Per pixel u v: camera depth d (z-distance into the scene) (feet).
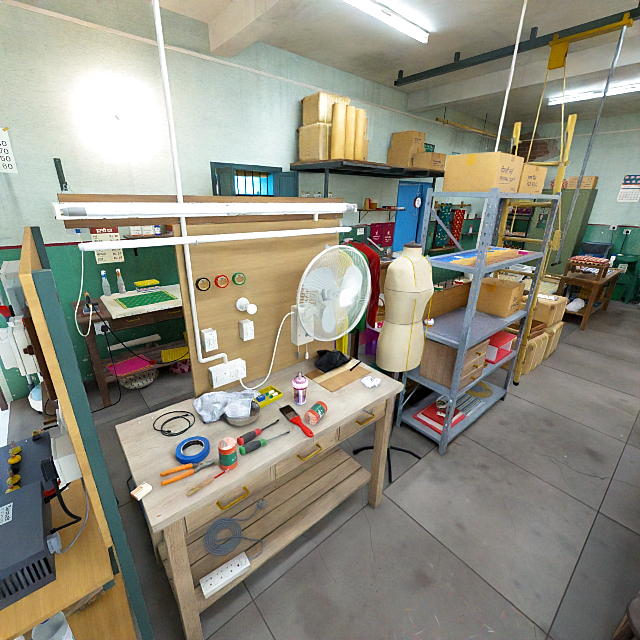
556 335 12.151
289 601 4.823
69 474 2.655
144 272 10.505
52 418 4.153
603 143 19.637
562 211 20.578
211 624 4.548
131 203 3.501
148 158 9.675
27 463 4.468
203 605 4.265
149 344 11.271
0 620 2.564
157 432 4.183
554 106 17.459
